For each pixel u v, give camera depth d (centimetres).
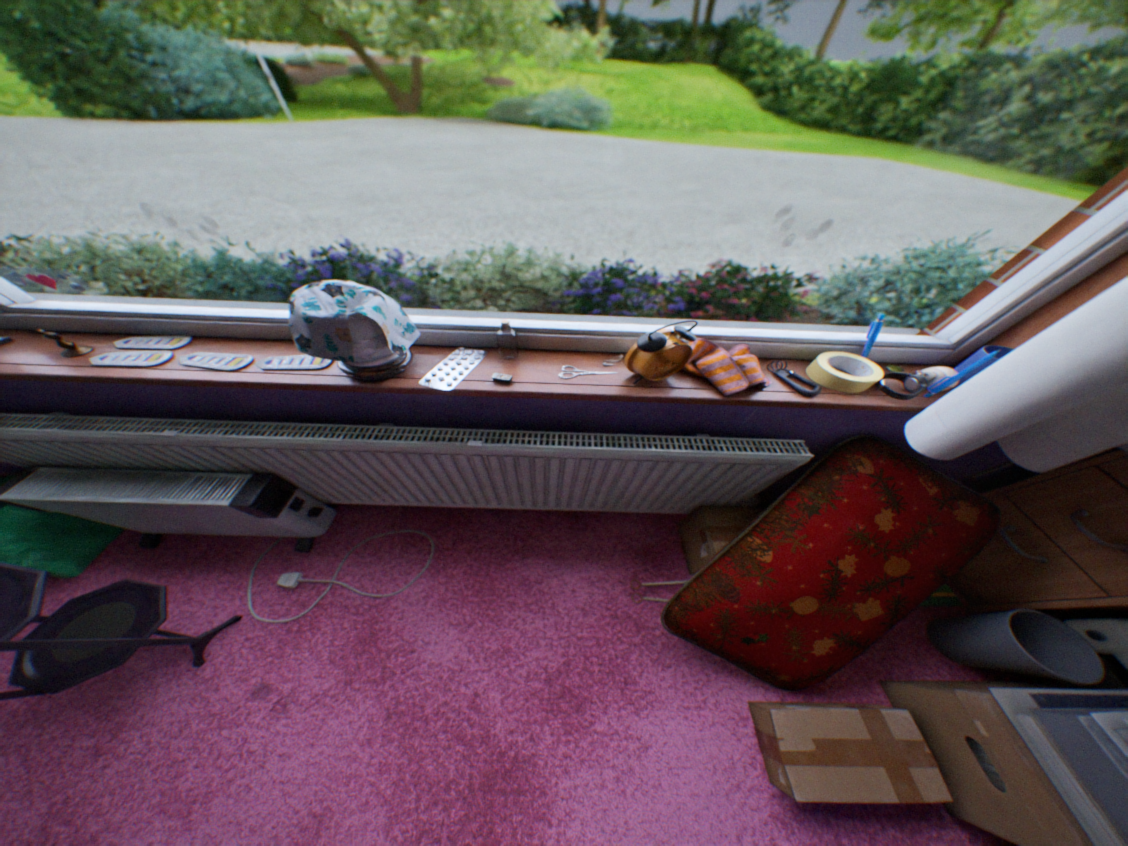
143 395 72.6
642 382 67.4
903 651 93.3
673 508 104.9
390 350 61.6
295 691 82.5
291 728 77.9
